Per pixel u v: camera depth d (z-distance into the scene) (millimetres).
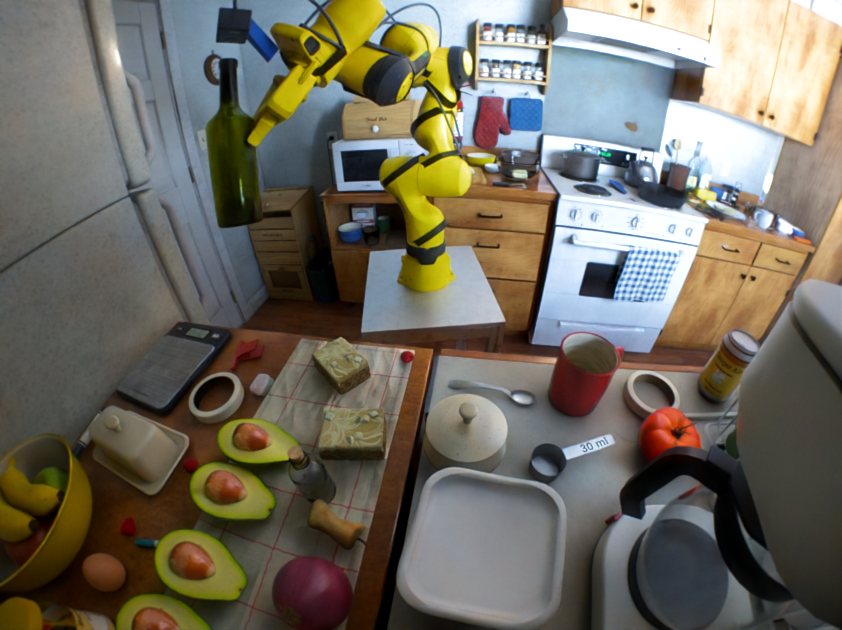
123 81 375
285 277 2193
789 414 98
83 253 390
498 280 1645
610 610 215
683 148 1539
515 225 1449
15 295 270
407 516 484
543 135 1637
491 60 1467
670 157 1595
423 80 760
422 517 198
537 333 1759
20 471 234
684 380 480
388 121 1480
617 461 378
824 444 75
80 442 344
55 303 344
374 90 472
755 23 794
